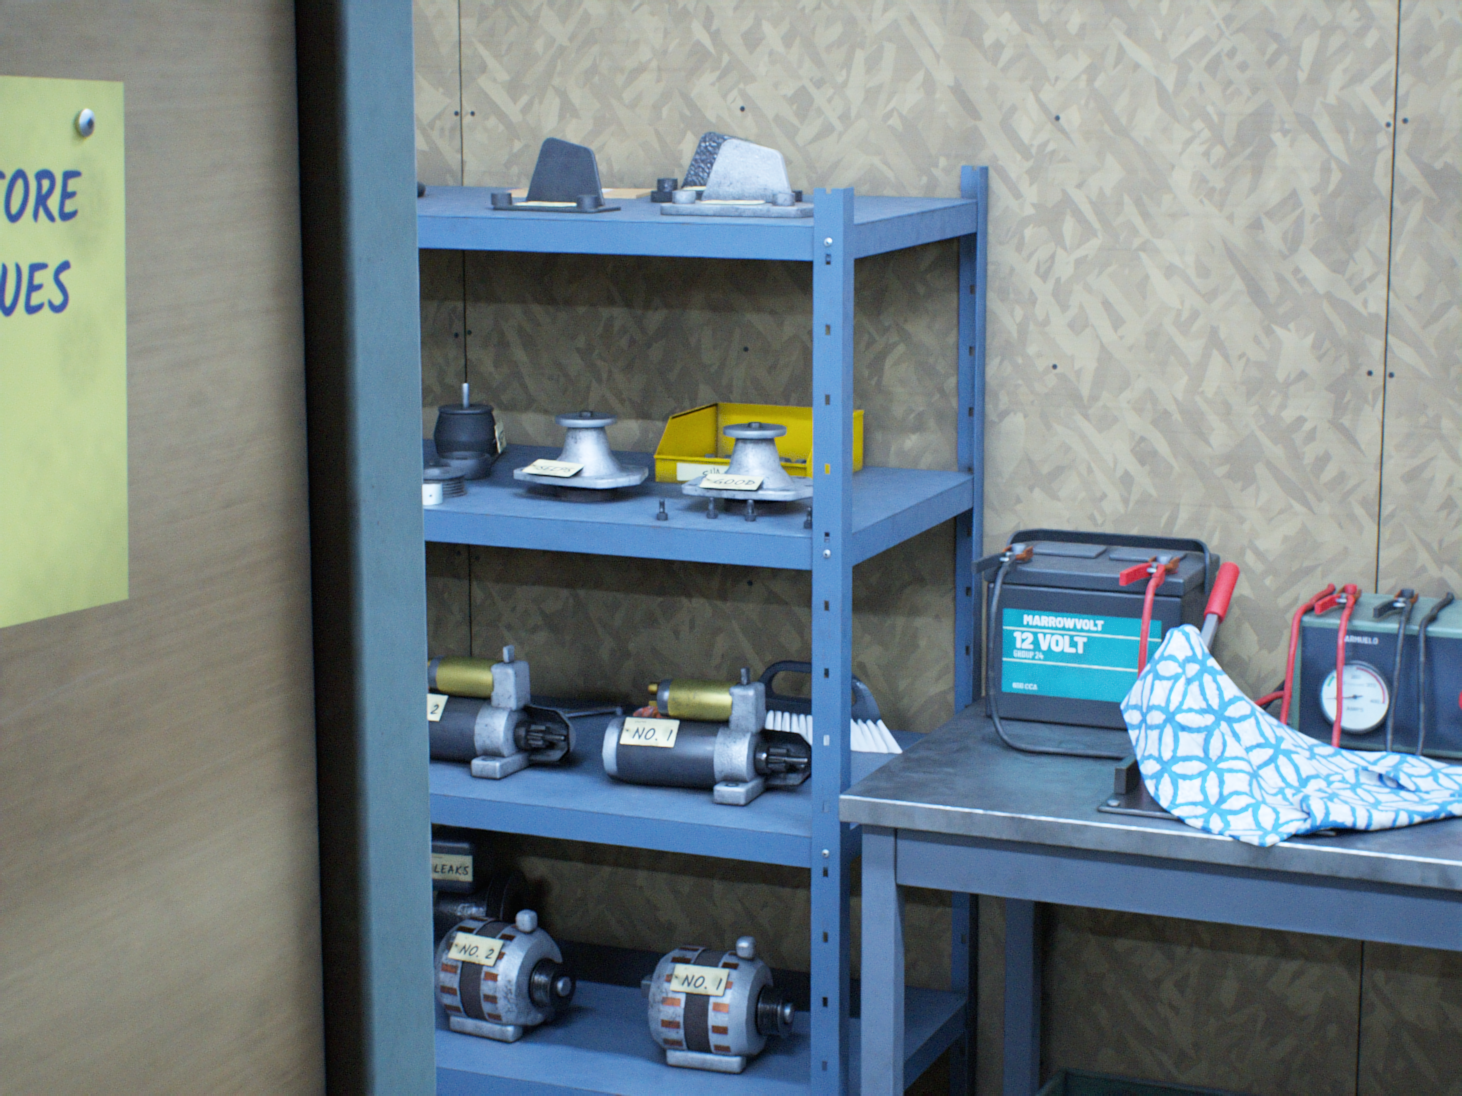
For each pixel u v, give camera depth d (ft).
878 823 10.205
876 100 11.847
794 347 12.171
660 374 12.432
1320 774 10.233
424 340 12.851
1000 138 11.671
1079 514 11.809
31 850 1.980
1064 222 11.627
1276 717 11.359
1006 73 11.616
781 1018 11.370
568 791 11.298
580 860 12.990
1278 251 11.313
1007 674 11.286
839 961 10.724
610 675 12.773
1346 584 11.068
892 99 11.820
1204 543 11.293
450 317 12.781
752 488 10.801
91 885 2.048
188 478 2.125
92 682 2.032
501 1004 11.666
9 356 1.917
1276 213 11.291
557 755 11.602
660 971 11.459
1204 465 11.572
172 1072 2.160
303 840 2.312
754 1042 11.415
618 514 10.946
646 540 10.746
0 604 1.926
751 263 12.183
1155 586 10.672
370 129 2.254
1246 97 11.260
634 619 12.680
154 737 2.108
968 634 12.058
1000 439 11.887
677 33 12.137
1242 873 9.799
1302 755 10.322
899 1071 10.492
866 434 12.111
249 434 2.197
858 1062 11.524
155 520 2.090
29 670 1.964
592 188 11.080
